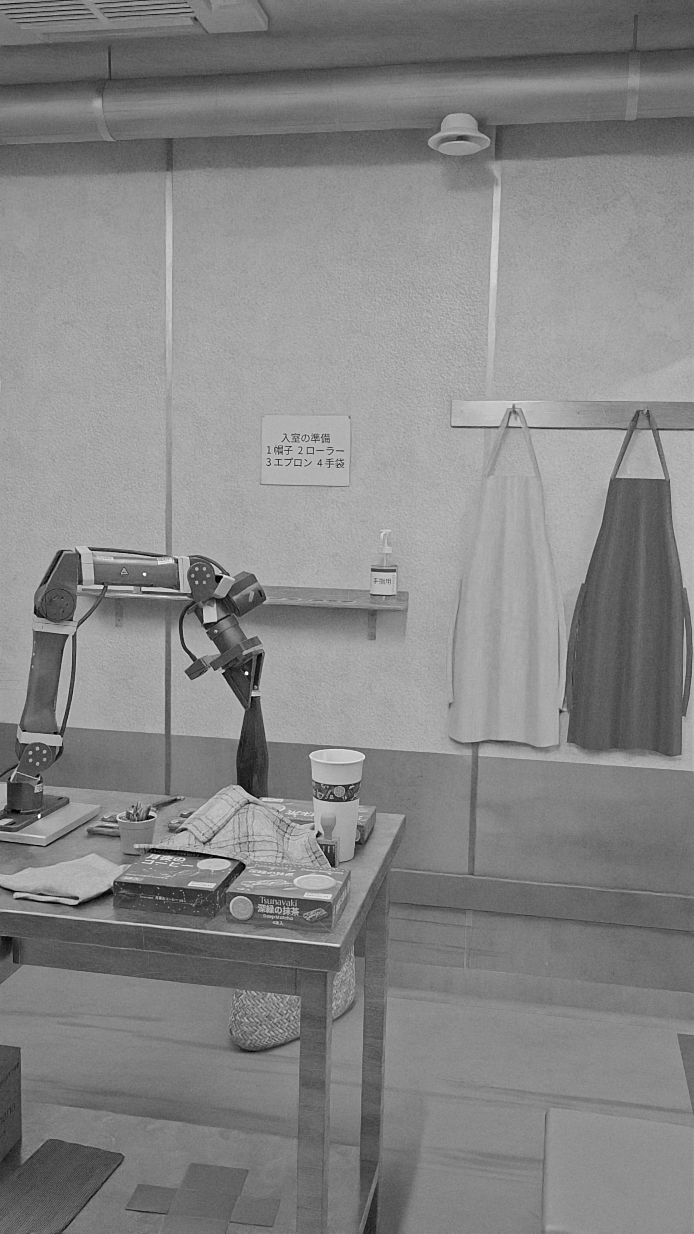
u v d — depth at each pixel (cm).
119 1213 187.8
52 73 297.0
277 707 311.8
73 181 306.0
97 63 289.1
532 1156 239.6
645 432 283.6
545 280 284.2
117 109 272.2
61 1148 205.1
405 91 258.0
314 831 172.6
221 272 300.7
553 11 251.5
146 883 153.3
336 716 308.7
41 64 290.8
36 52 282.8
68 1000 306.3
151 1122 214.6
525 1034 293.2
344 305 295.1
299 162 293.2
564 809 298.9
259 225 297.2
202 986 316.6
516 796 301.1
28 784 187.4
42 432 316.4
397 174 288.5
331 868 159.6
